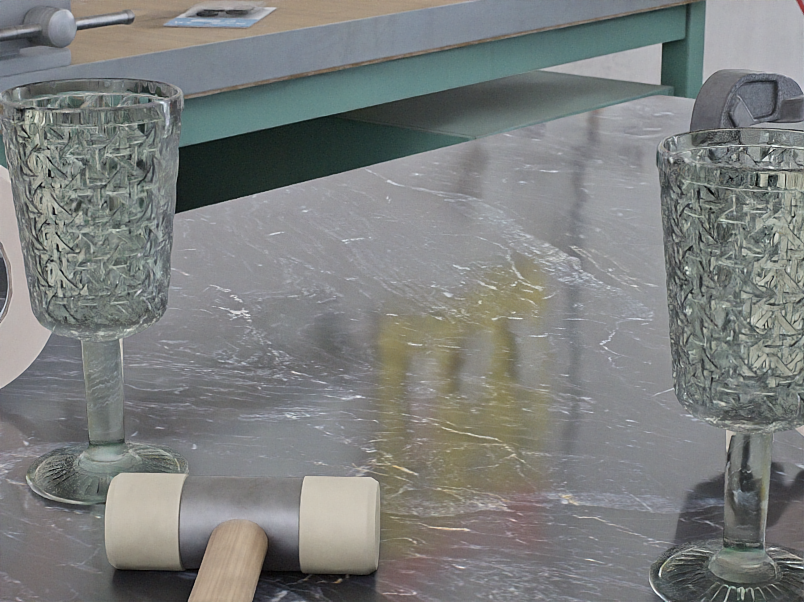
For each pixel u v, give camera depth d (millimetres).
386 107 2198
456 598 717
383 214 1313
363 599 716
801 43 3820
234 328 1053
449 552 758
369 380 966
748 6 3624
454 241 1240
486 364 991
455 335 1040
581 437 885
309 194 1372
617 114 1676
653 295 1117
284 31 1710
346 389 952
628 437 885
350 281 1147
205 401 935
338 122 2140
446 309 1089
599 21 2169
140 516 722
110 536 723
